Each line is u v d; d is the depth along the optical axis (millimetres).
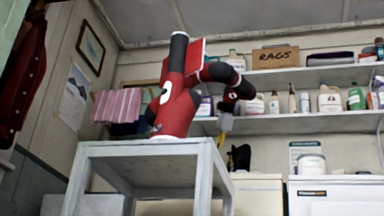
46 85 2341
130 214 1577
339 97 2455
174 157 1212
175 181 1524
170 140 1220
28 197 2139
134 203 1622
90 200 2054
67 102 2542
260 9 2880
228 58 2824
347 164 2418
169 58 1648
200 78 1992
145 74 3160
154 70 3159
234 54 2870
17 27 1462
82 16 2789
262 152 2588
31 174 2171
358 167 2393
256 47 3031
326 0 2757
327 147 2501
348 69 2503
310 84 2681
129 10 2999
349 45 2833
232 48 2907
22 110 1880
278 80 2669
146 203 1782
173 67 1607
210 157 1159
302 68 2550
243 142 2656
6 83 1853
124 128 2626
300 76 2609
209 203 1115
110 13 3045
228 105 2336
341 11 2837
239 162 2121
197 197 1106
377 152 2412
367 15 2851
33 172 2188
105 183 2751
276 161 2534
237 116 2486
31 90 1941
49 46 2390
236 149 2144
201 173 1141
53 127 2388
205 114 2640
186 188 1576
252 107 2557
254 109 2550
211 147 1177
